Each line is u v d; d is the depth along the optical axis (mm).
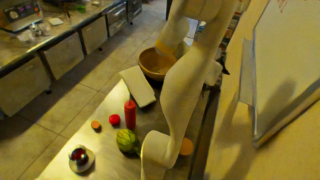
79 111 1948
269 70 500
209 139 1054
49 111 1901
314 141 262
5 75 1392
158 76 981
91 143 782
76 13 2082
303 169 264
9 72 1413
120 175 706
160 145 474
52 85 2155
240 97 519
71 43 1887
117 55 2730
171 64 1168
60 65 1847
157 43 573
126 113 759
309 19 383
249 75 622
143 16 3788
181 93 364
